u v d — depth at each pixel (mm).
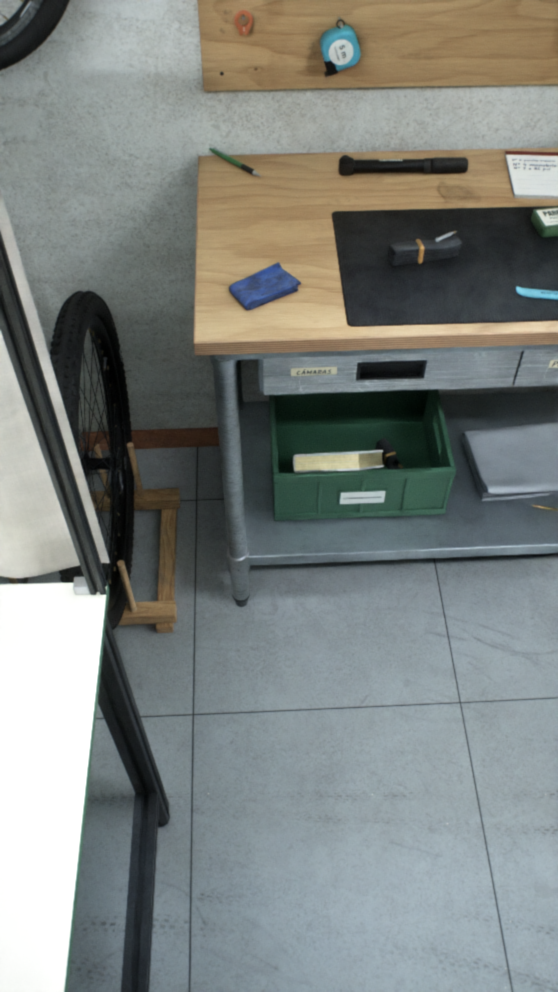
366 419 2155
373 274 1477
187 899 1704
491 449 2104
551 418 2196
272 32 1527
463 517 2006
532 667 2012
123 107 1643
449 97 1657
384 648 2043
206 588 2144
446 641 2054
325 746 1896
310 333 1390
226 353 1398
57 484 919
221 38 1531
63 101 1627
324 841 1772
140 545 2222
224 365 1449
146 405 2300
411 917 1683
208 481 2351
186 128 1683
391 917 1684
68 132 1677
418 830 1786
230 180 1656
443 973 1623
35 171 1740
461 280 1467
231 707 1952
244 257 1510
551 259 1503
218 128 1687
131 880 1518
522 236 1544
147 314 2052
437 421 1993
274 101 1648
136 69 1586
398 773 1859
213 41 1535
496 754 1885
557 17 1527
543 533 1978
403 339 1392
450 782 1847
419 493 1940
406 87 1638
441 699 1964
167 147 1713
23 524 1032
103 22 1516
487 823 1794
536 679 1994
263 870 1737
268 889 1715
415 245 1476
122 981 1421
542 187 1629
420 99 1658
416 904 1698
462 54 1574
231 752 1888
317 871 1736
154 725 1926
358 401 2102
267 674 2002
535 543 1961
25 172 1741
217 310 1424
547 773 1859
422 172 1665
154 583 2153
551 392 2253
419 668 2011
